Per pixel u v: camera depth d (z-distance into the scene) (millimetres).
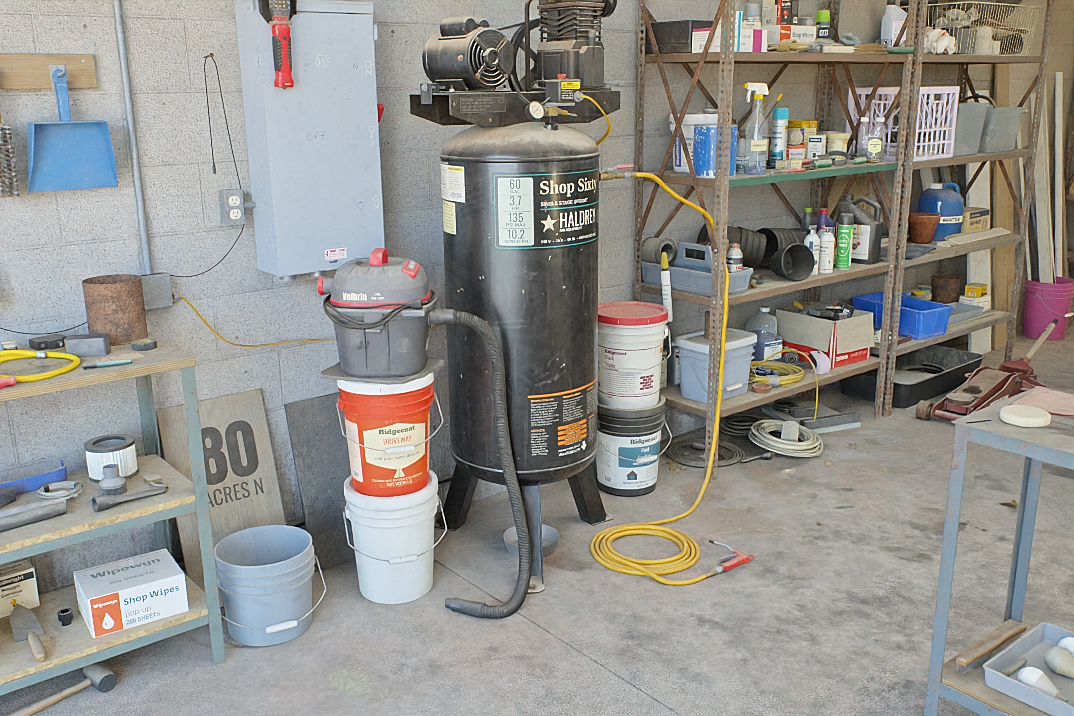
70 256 2799
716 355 3924
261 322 3203
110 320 2706
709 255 4004
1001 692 2256
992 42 4886
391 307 2872
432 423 3716
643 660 2827
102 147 2760
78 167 2734
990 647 2370
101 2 2718
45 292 2777
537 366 3138
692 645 2899
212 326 3102
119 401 2968
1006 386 4818
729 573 3320
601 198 4022
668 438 4582
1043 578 3263
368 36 3061
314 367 3356
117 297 2698
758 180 3877
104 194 2823
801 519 3722
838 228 4435
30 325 2770
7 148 2607
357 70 3061
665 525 3685
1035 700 2188
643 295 4290
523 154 2960
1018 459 4282
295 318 3275
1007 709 2197
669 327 4437
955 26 4718
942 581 2263
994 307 5948
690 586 3238
